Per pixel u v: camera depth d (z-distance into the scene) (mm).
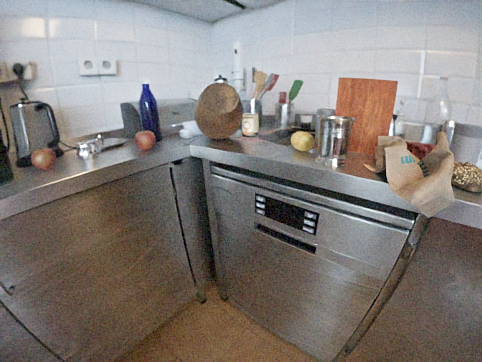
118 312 571
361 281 433
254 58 1067
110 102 839
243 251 705
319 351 620
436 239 293
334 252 457
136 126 783
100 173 455
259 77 853
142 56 895
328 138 392
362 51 722
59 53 608
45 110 502
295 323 648
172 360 705
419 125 656
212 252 965
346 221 411
